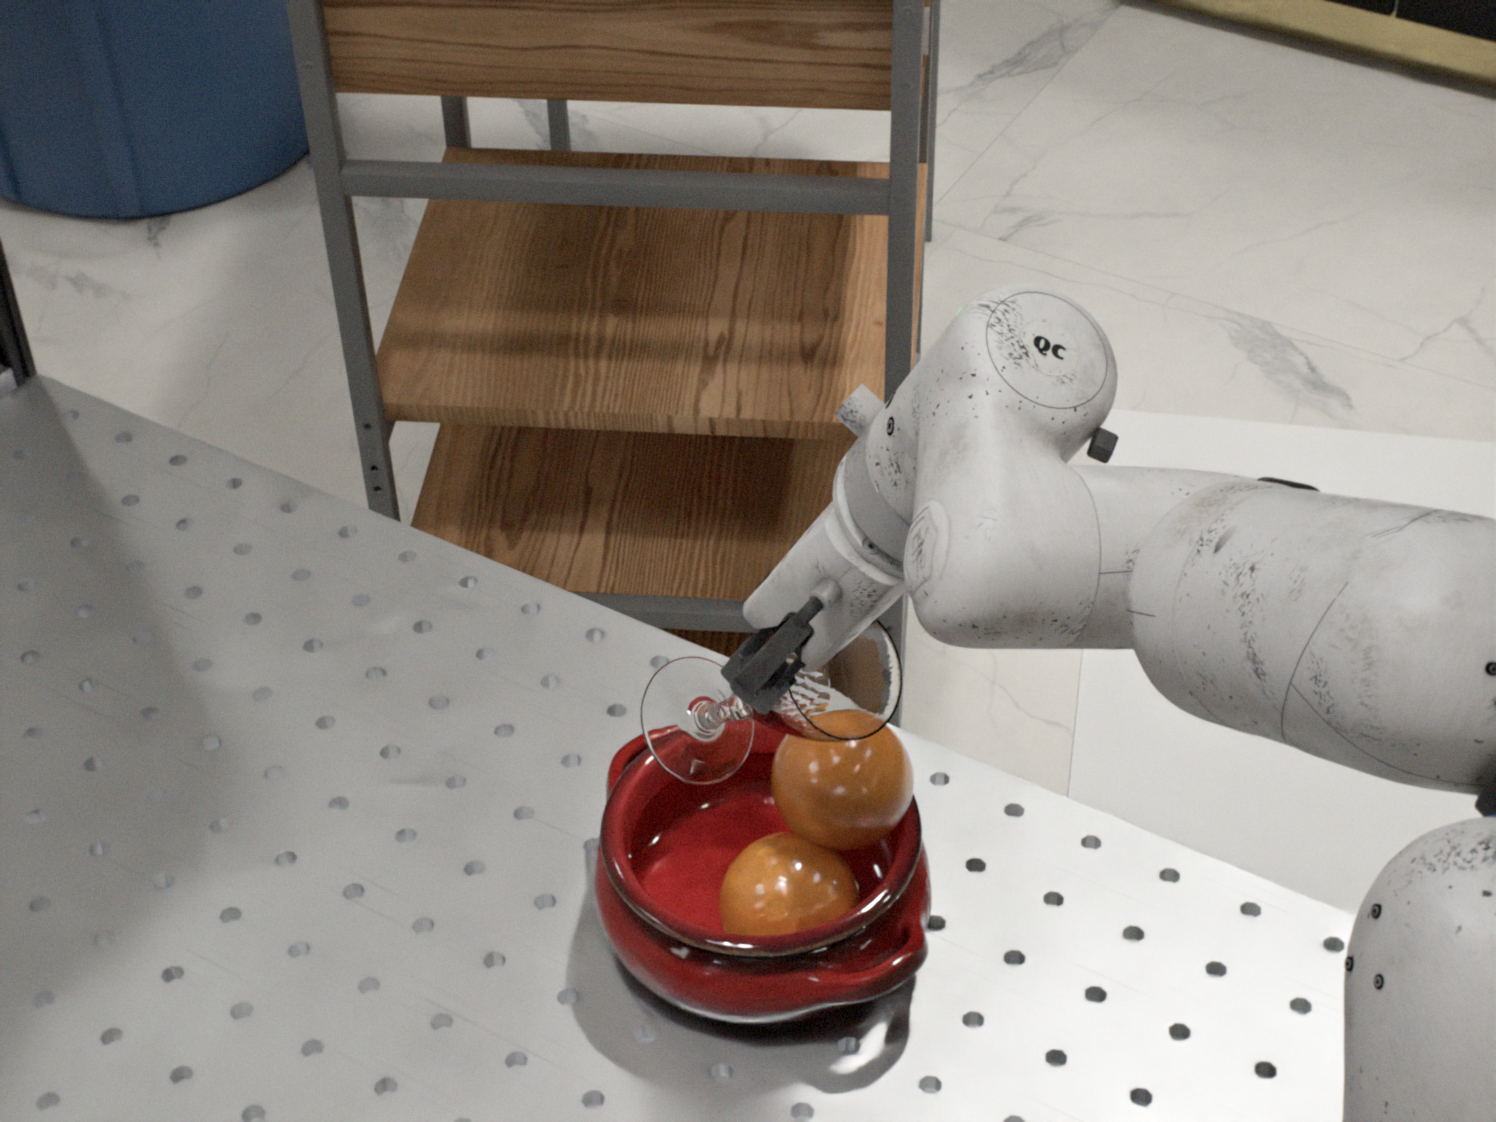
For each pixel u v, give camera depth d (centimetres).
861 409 107.0
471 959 138.1
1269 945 138.0
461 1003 135.8
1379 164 333.4
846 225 240.2
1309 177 331.3
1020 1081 131.4
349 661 156.3
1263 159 334.8
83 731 152.0
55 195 325.4
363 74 197.0
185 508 167.8
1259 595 75.6
